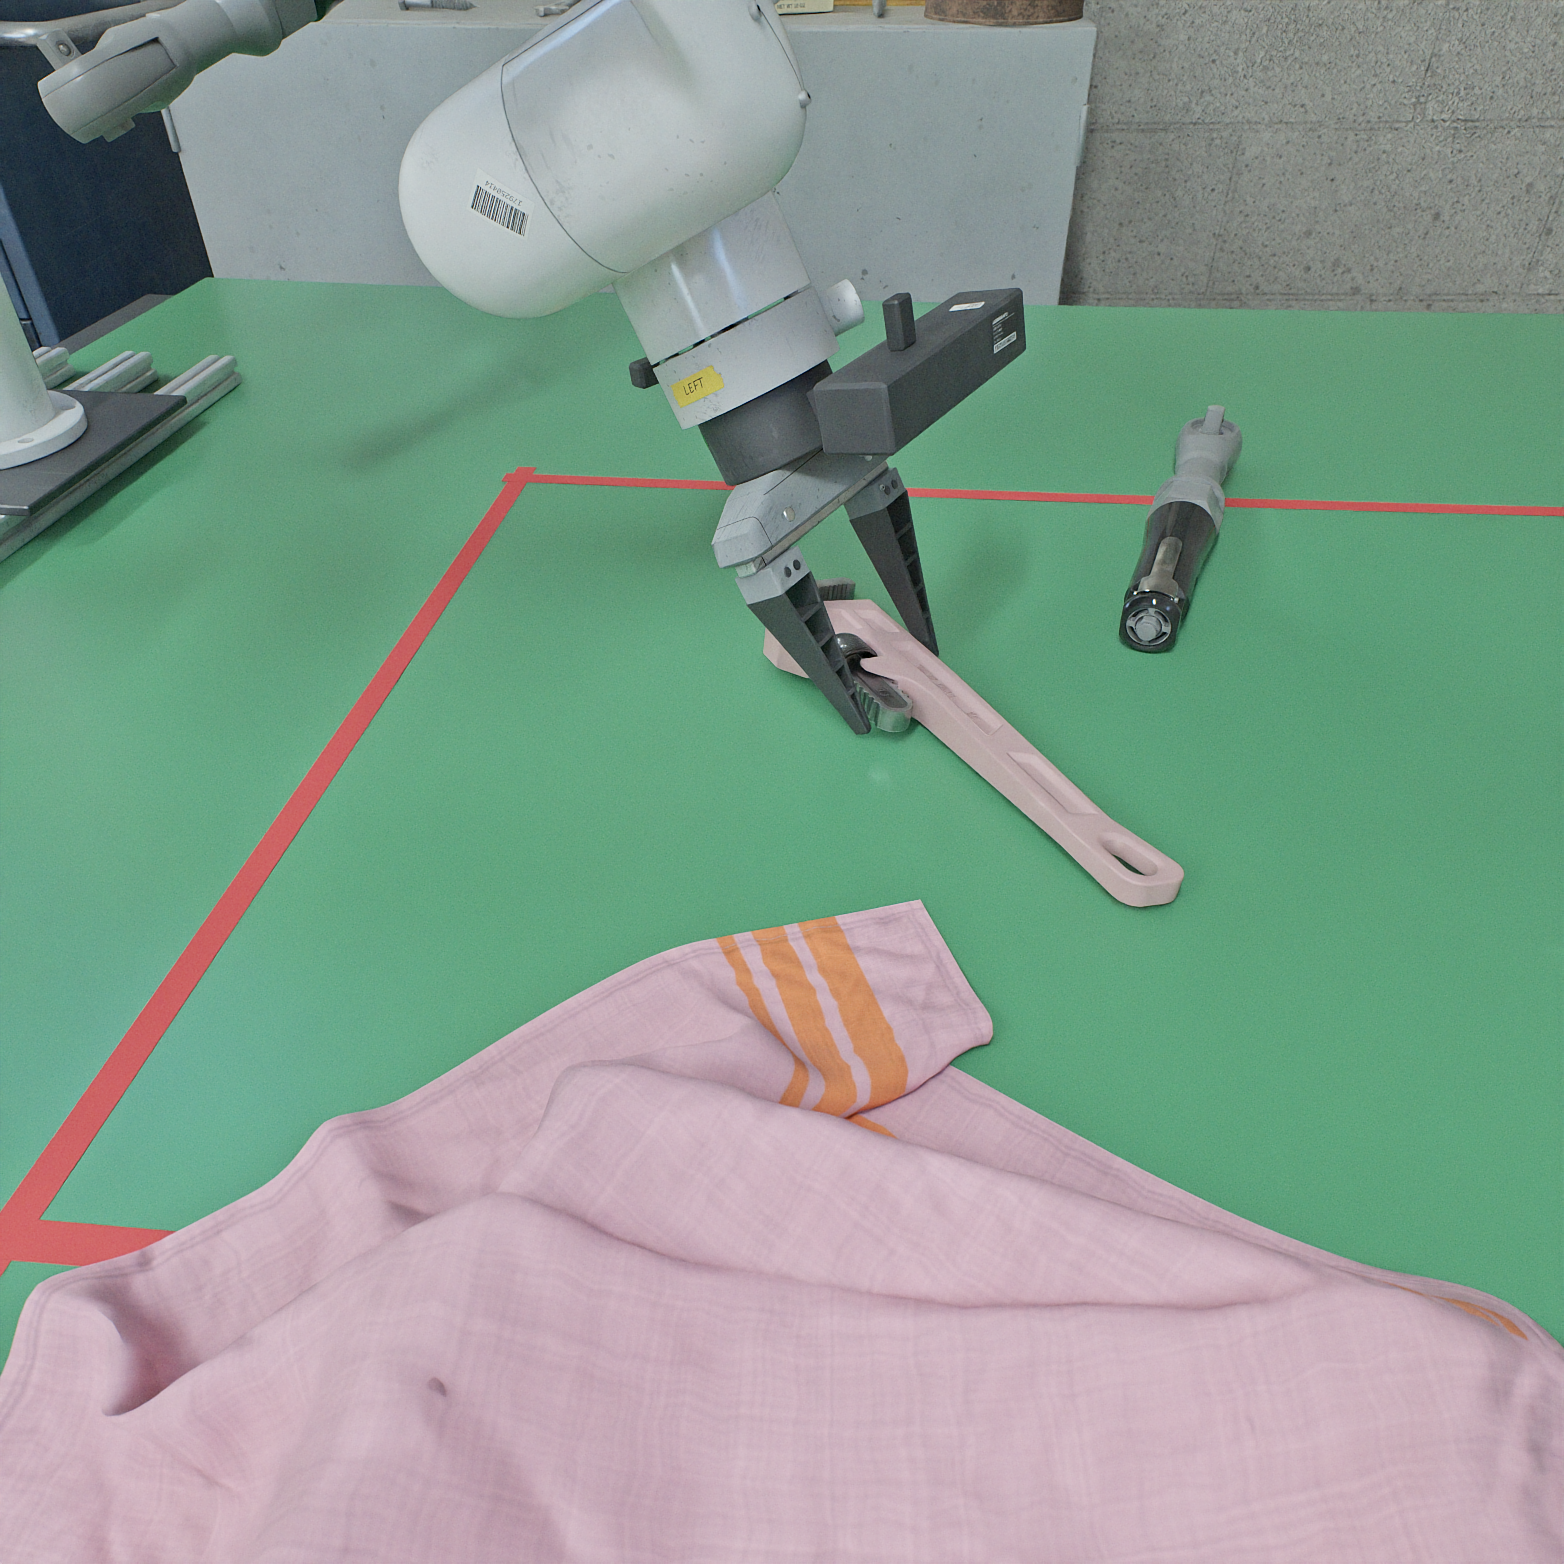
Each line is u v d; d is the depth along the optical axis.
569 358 0.962
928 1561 0.249
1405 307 1.628
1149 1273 0.271
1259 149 1.524
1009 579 0.667
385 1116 0.377
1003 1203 0.281
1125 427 0.844
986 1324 0.268
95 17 1.222
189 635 0.619
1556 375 0.918
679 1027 0.407
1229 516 0.730
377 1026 0.412
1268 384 0.910
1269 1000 0.421
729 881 0.470
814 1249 0.289
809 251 1.231
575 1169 0.289
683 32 0.339
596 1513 0.248
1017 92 1.135
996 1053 0.402
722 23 0.346
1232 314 1.047
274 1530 0.231
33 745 0.543
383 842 0.489
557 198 0.386
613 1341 0.266
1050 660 0.600
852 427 0.424
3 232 1.207
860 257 1.232
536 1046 0.403
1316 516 0.729
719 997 0.411
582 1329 0.265
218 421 0.852
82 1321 0.312
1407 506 0.738
